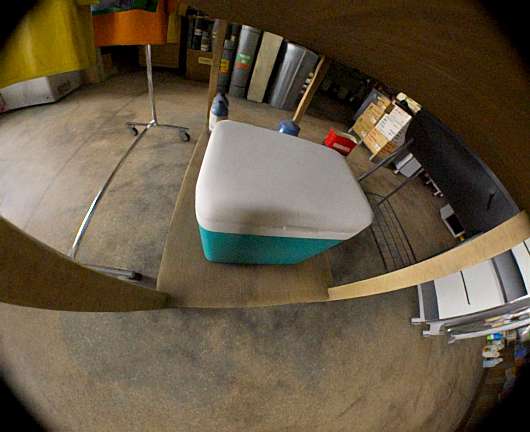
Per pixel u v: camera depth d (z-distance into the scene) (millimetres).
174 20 353
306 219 250
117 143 810
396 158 2071
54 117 734
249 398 384
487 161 145
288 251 400
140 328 415
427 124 465
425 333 670
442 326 584
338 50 319
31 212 404
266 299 456
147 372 341
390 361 563
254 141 302
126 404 244
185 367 394
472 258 156
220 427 294
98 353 306
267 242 329
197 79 1739
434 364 573
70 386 183
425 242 1327
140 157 809
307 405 398
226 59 1350
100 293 119
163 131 994
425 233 1437
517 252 259
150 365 358
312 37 305
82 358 267
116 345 350
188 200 562
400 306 783
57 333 264
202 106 1354
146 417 241
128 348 362
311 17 148
